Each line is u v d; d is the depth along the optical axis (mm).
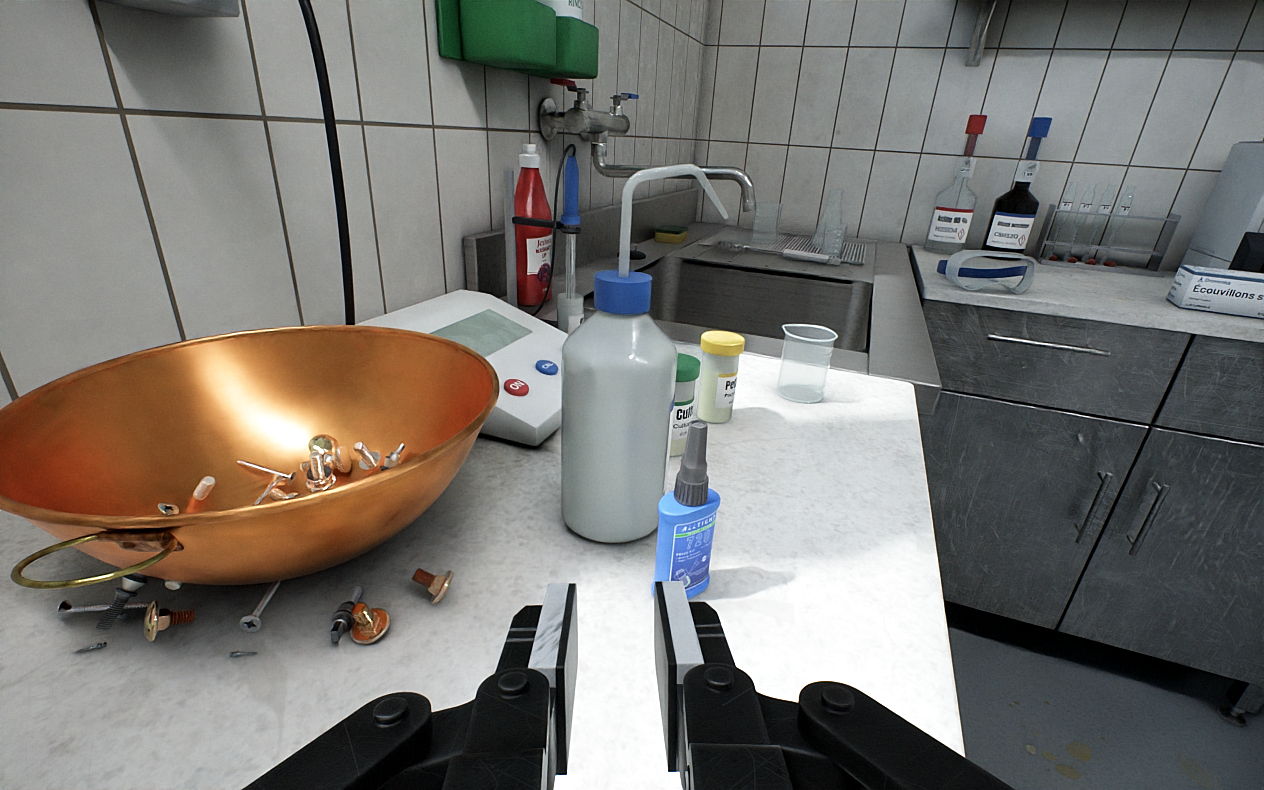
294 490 416
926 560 391
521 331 609
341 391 456
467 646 306
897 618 341
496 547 379
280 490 397
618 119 1071
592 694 284
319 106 596
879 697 291
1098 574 1290
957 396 1259
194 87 486
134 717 261
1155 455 1167
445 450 298
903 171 1658
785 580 366
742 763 76
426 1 700
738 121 1761
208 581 283
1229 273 1095
